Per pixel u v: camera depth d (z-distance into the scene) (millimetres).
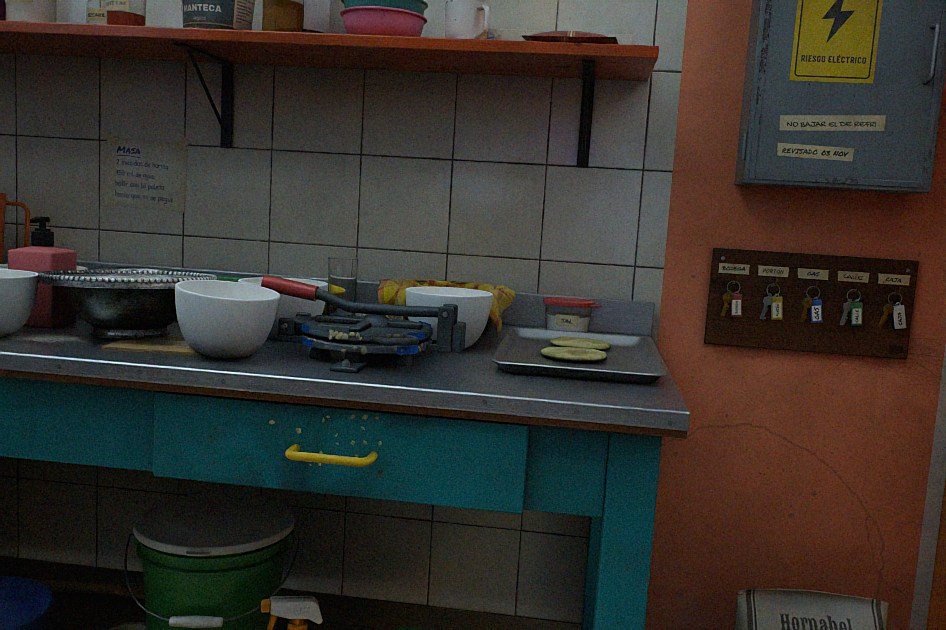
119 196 1955
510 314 1840
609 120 1799
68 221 1979
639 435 1152
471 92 1829
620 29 1775
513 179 1838
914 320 1767
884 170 1636
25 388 1271
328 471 1202
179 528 1567
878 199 1749
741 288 1788
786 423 1823
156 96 1919
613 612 1185
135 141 1935
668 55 1769
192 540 1517
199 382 1192
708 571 1881
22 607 1682
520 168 1834
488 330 1741
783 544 1853
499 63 1665
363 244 1897
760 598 1727
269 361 1275
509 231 1852
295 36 1592
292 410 1198
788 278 1773
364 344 1270
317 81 1868
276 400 1183
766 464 1839
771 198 1775
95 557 2069
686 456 1859
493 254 1862
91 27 1640
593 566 1812
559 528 1913
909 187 1632
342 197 1891
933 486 1800
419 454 1182
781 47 1634
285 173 1901
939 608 1771
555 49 1535
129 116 1932
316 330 1280
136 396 1250
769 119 1652
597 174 1815
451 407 1150
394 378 1207
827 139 1643
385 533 1967
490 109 1828
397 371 1258
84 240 1980
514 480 1169
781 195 1772
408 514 1955
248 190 1916
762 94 1646
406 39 1567
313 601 1407
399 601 1982
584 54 1530
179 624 1490
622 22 1773
